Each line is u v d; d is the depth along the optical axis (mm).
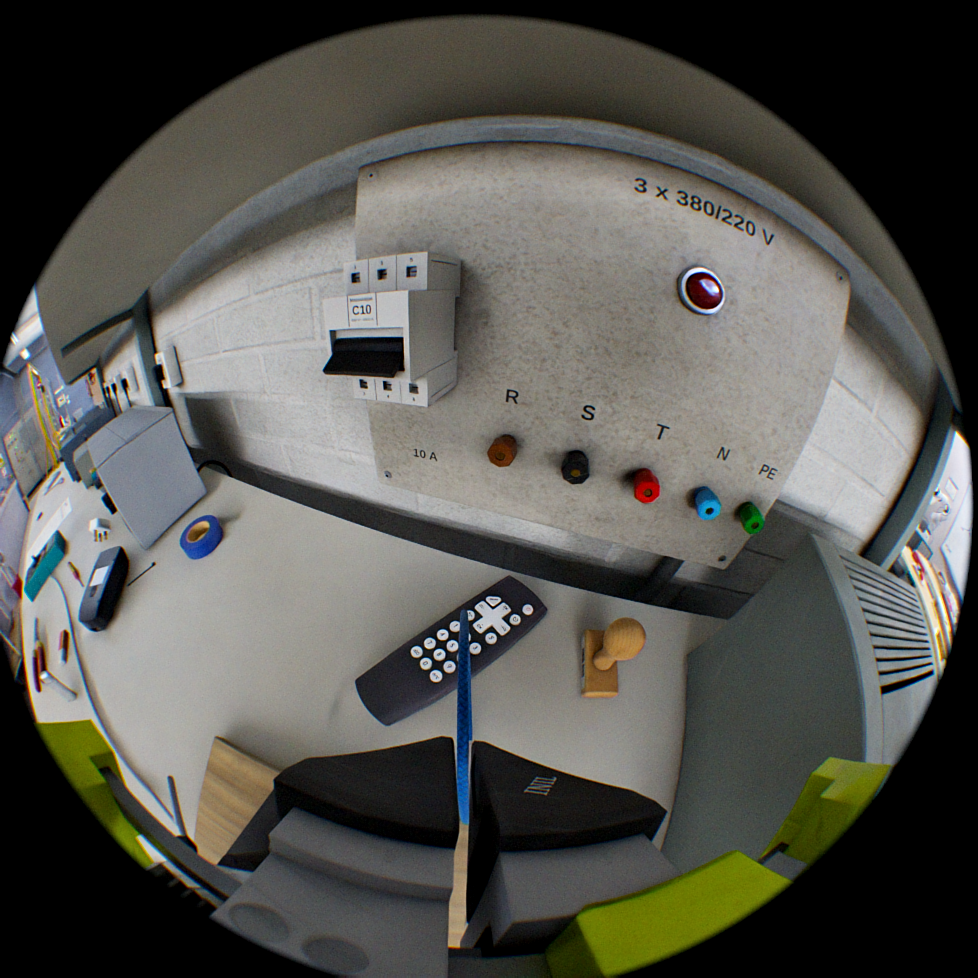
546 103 54
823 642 73
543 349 163
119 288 126
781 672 97
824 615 80
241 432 434
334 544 323
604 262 119
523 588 269
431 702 193
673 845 79
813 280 59
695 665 200
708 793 93
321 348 287
